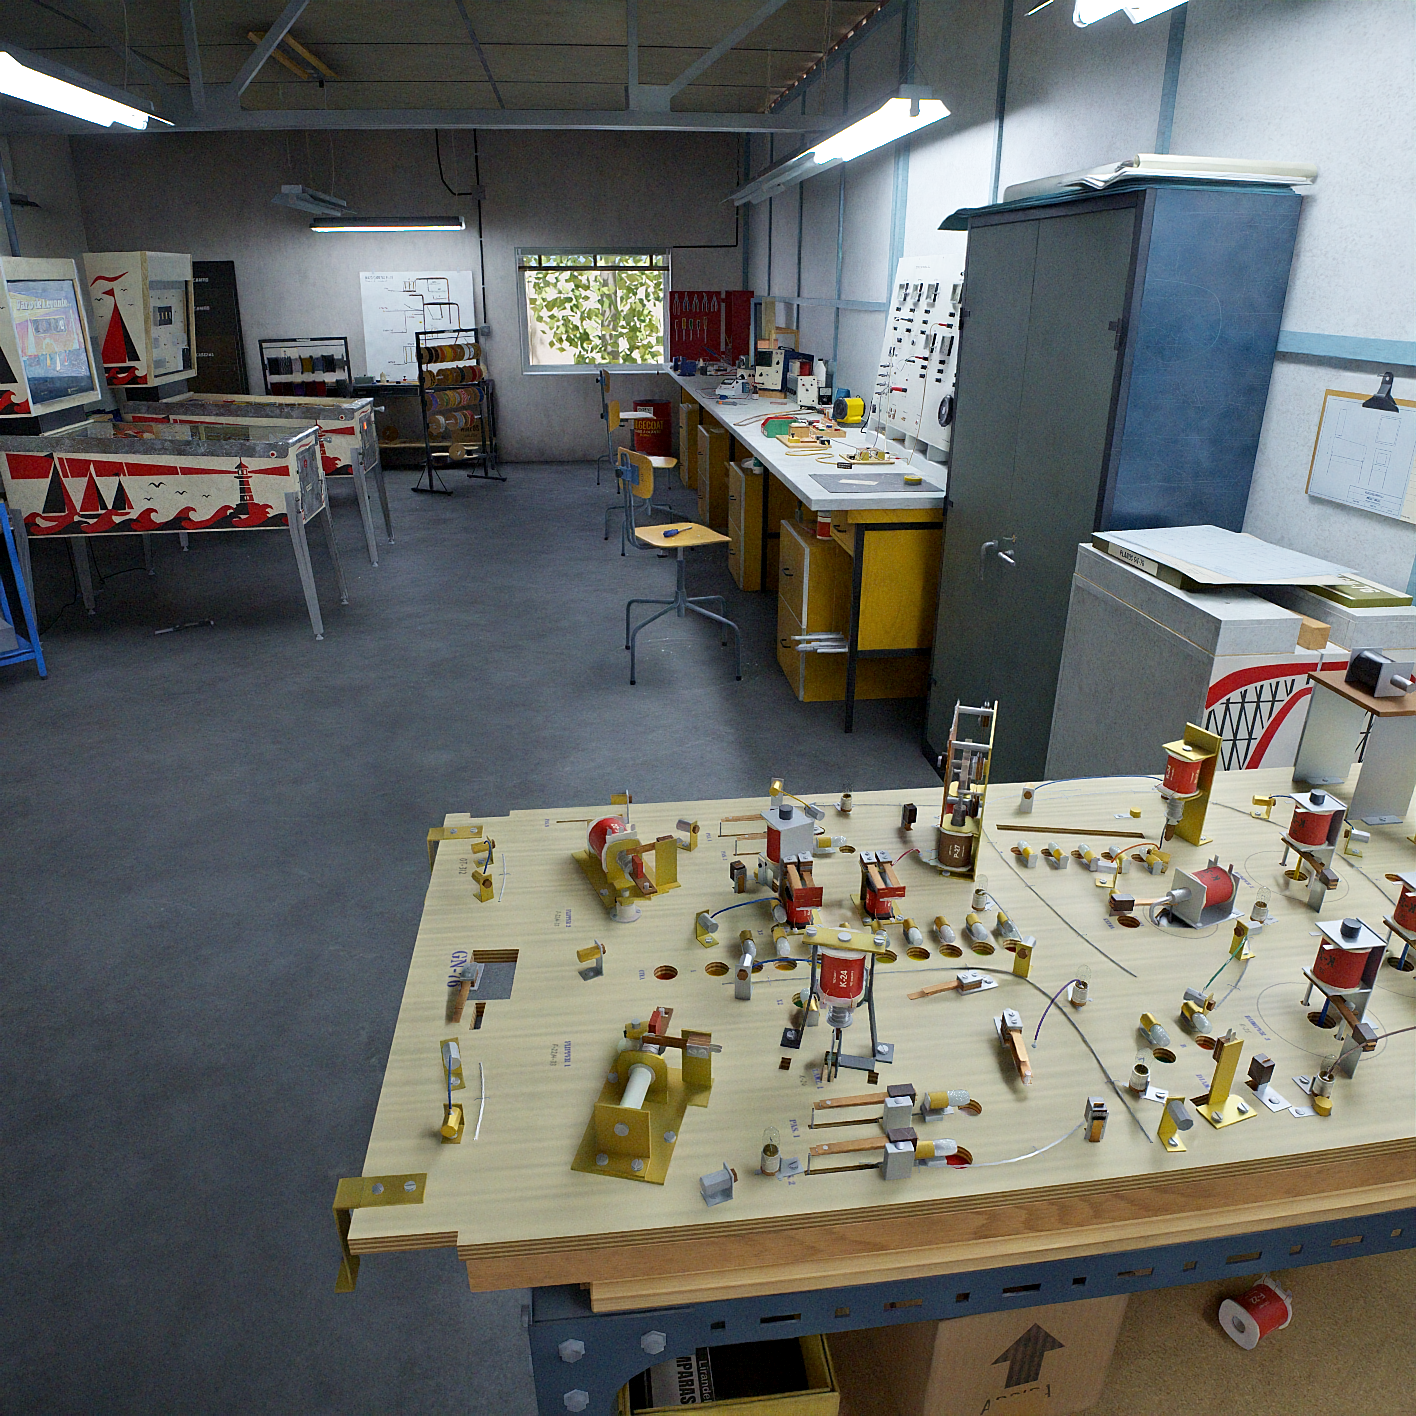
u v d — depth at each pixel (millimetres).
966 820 914
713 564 6231
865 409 5473
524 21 5348
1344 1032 716
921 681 4222
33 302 4356
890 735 3886
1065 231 2426
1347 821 948
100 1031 2312
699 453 7388
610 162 8903
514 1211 578
